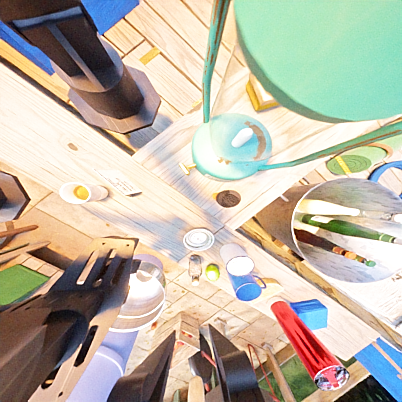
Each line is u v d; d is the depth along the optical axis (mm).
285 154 216
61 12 140
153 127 443
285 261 636
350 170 479
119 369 515
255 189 220
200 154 148
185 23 404
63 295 94
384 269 375
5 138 267
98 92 205
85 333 74
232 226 227
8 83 253
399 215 234
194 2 397
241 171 155
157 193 321
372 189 329
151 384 75
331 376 249
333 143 222
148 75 416
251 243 375
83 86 201
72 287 102
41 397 79
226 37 411
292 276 412
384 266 380
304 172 225
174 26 403
